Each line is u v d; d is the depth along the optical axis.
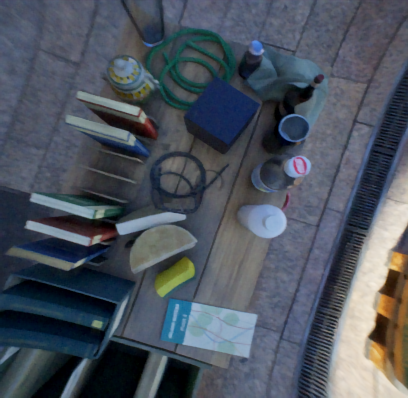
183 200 0.576
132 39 0.593
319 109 0.579
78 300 0.474
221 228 0.573
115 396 0.761
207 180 0.578
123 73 0.463
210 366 0.579
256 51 0.495
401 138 1.352
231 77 0.583
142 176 0.570
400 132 1.354
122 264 0.569
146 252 0.487
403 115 1.358
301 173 0.357
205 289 0.567
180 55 0.591
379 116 1.357
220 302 0.565
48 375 0.733
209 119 0.477
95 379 0.792
